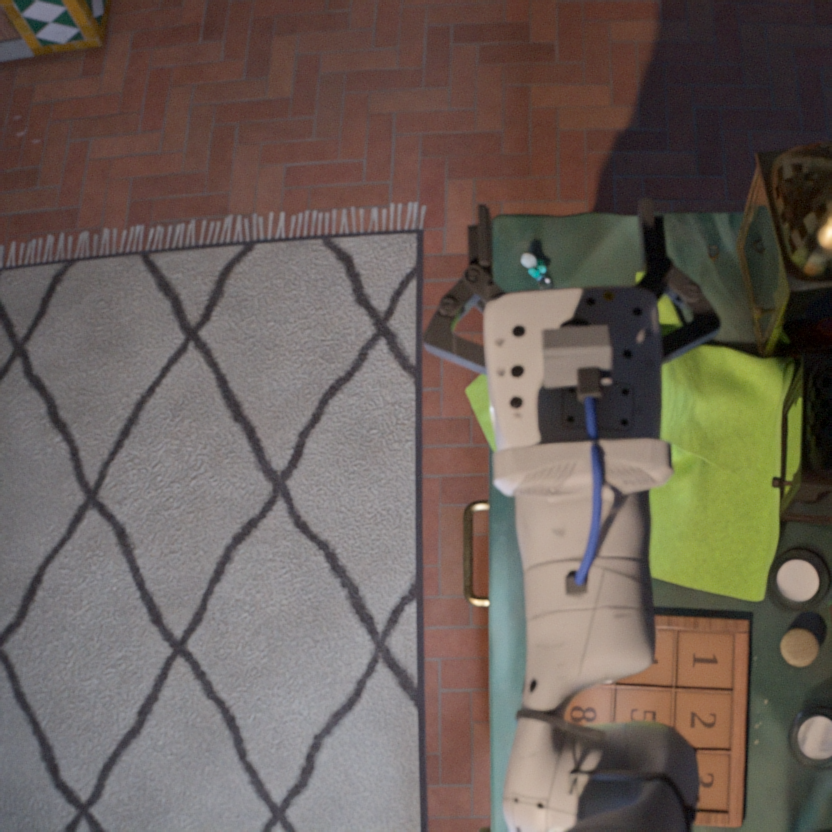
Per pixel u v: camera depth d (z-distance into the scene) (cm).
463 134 207.2
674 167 206.3
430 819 186.4
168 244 203.0
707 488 112.8
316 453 195.8
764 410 114.2
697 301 68.4
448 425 197.4
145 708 188.2
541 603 63.4
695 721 108.8
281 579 192.1
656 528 112.3
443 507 195.0
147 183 205.4
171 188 205.2
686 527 112.3
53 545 192.8
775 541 110.4
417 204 204.4
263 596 191.6
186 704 188.4
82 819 184.9
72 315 200.1
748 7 213.0
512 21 211.8
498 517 112.6
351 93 208.8
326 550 193.0
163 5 212.8
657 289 67.6
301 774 186.7
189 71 209.7
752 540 112.3
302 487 194.8
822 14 212.9
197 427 196.5
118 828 184.8
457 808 186.8
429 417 197.8
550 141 207.0
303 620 191.0
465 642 191.3
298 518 193.9
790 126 208.2
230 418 196.8
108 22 212.2
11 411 196.9
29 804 185.2
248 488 194.7
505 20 211.8
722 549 112.0
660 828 56.2
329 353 198.9
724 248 117.7
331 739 187.7
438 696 189.9
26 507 193.9
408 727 188.2
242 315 200.1
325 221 203.8
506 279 116.8
